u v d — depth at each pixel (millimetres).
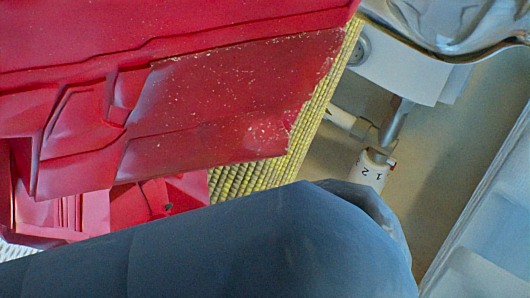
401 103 1725
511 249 1678
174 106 150
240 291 66
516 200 1619
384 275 68
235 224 68
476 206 1679
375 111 1847
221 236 68
